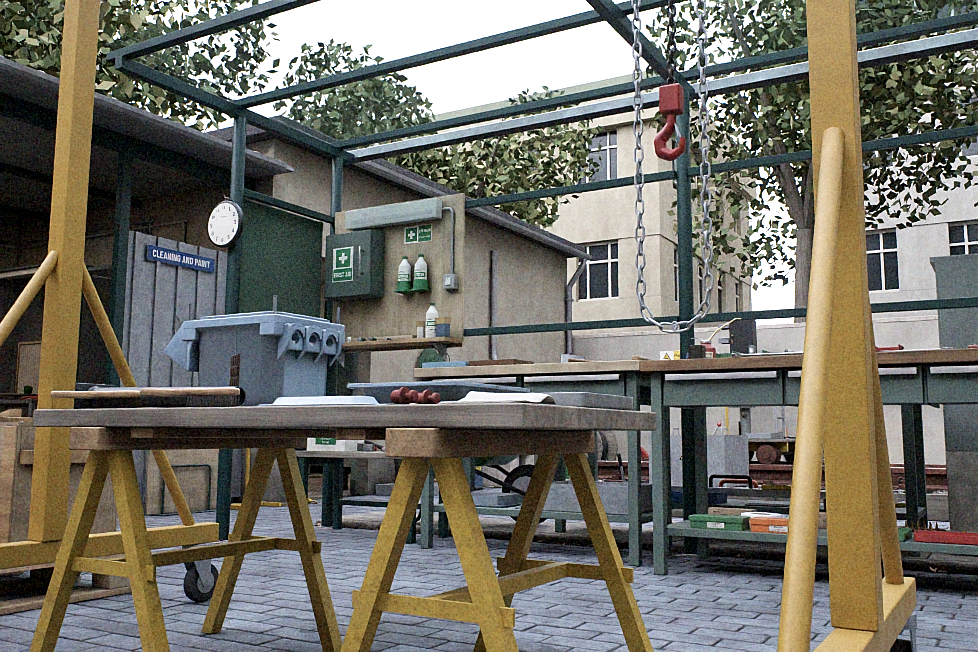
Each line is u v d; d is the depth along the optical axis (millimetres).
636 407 3863
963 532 3410
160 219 7868
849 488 1419
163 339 6468
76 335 2556
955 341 4000
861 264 1450
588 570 1935
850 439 1426
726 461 6059
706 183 1587
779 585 3319
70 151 2573
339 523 5143
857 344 1437
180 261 6611
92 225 8347
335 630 2271
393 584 3283
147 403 1985
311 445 5006
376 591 1563
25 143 6464
